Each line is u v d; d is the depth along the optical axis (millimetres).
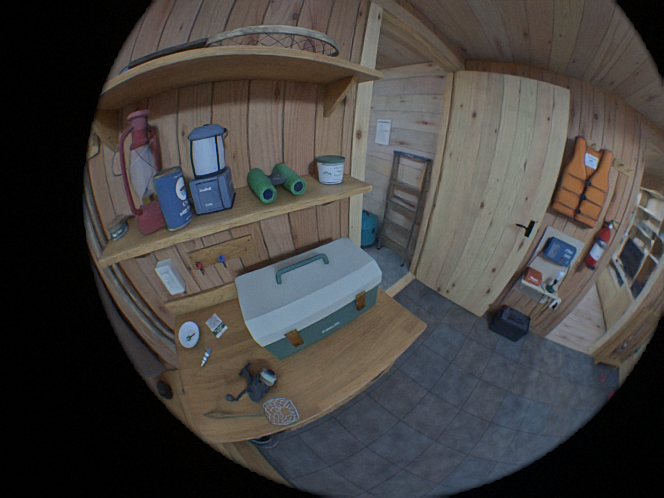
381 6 423
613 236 436
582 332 607
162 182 125
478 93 958
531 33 393
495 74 826
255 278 342
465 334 1110
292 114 435
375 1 394
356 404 557
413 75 1446
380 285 1642
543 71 655
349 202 717
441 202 1378
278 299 311
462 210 1260
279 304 299
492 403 443
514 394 438
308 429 291
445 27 671
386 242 2251
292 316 297
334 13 351
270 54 193
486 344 975
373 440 296
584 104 499
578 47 231
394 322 484
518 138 857
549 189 768
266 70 264
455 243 1353
